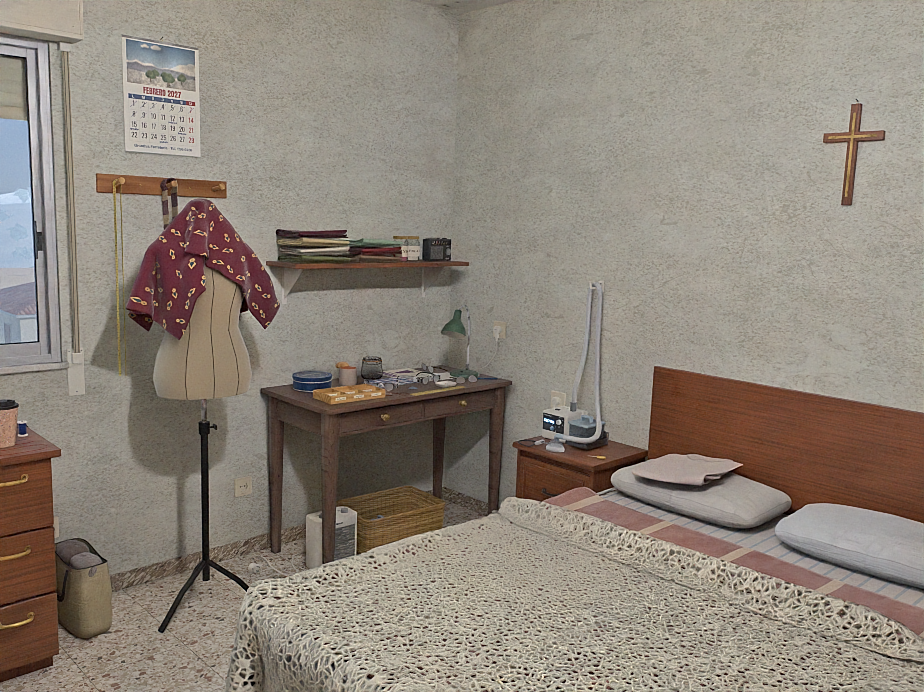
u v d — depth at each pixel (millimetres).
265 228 3566
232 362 2986
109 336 3169
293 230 3611
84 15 2959
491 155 4068
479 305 4213
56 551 3026
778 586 2375
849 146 2813
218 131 3361
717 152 3188
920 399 2730
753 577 2250
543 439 3626
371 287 4003
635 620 2121
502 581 2322
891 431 2765
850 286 2864
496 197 4065
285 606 2113
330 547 3407
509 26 3915
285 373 3733
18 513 2583
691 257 3306
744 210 3126
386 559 2410
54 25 2784
